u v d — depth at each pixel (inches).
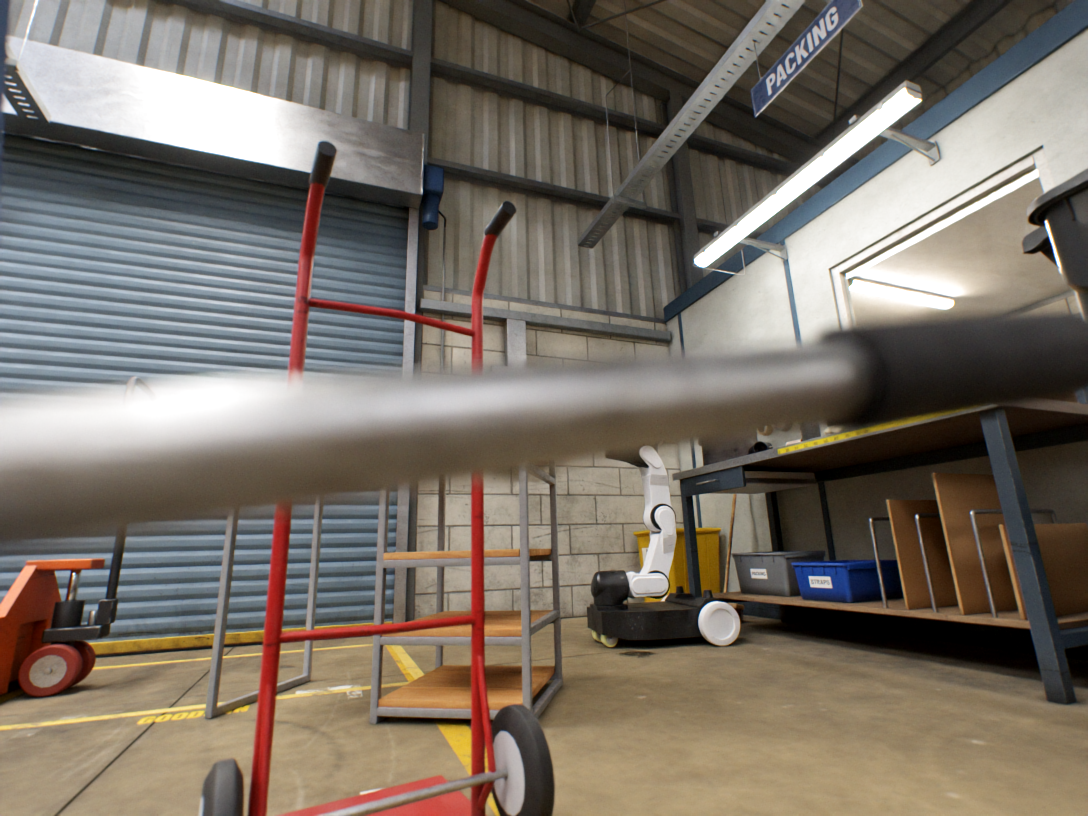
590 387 4.05
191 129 136.66
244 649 115.25
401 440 3.45
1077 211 43.41
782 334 140.50
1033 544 63.96
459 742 54.31
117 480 2.87
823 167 105.81
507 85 198.10
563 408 3.92
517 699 60.07
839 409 5.17
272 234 148.22
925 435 84.79
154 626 115.60
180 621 117.44
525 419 3.79
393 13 192.64
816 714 59.30
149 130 132.90
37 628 85.54
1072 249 43.94
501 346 166.23
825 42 92.34
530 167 197.65
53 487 2.77
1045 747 47.69
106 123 129.69
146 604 116.15
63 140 131.32
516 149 196.01
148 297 132.47
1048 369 6.22
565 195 196.97
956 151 102.18
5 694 80.56
